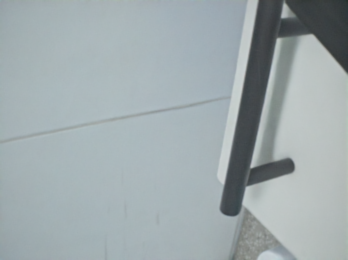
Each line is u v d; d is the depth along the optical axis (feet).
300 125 1.035
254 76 0.896
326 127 0.977
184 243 1.761
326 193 1.006
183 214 1.689
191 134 1.540
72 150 1.367
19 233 1.410
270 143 1.121
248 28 1.112
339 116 0.945
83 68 1.269
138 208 1.580
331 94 0.952
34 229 1.429
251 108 0.923
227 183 1.009
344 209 0.972
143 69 1.354
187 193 1.651
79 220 1.492
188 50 1.393
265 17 0.845
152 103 1.419
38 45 1.183
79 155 1.385
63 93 1.275
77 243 1.531
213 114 1.544
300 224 1.083
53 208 1.427
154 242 1.688
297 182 1.070
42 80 1.230
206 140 1.580
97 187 1.466
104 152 1.420
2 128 1.237
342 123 0.942
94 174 1.439
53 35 1.189
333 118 0.959
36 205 1.394
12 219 1.377
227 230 1.839
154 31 1.315
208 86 1.484
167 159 1.542
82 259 1.572
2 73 1.171
